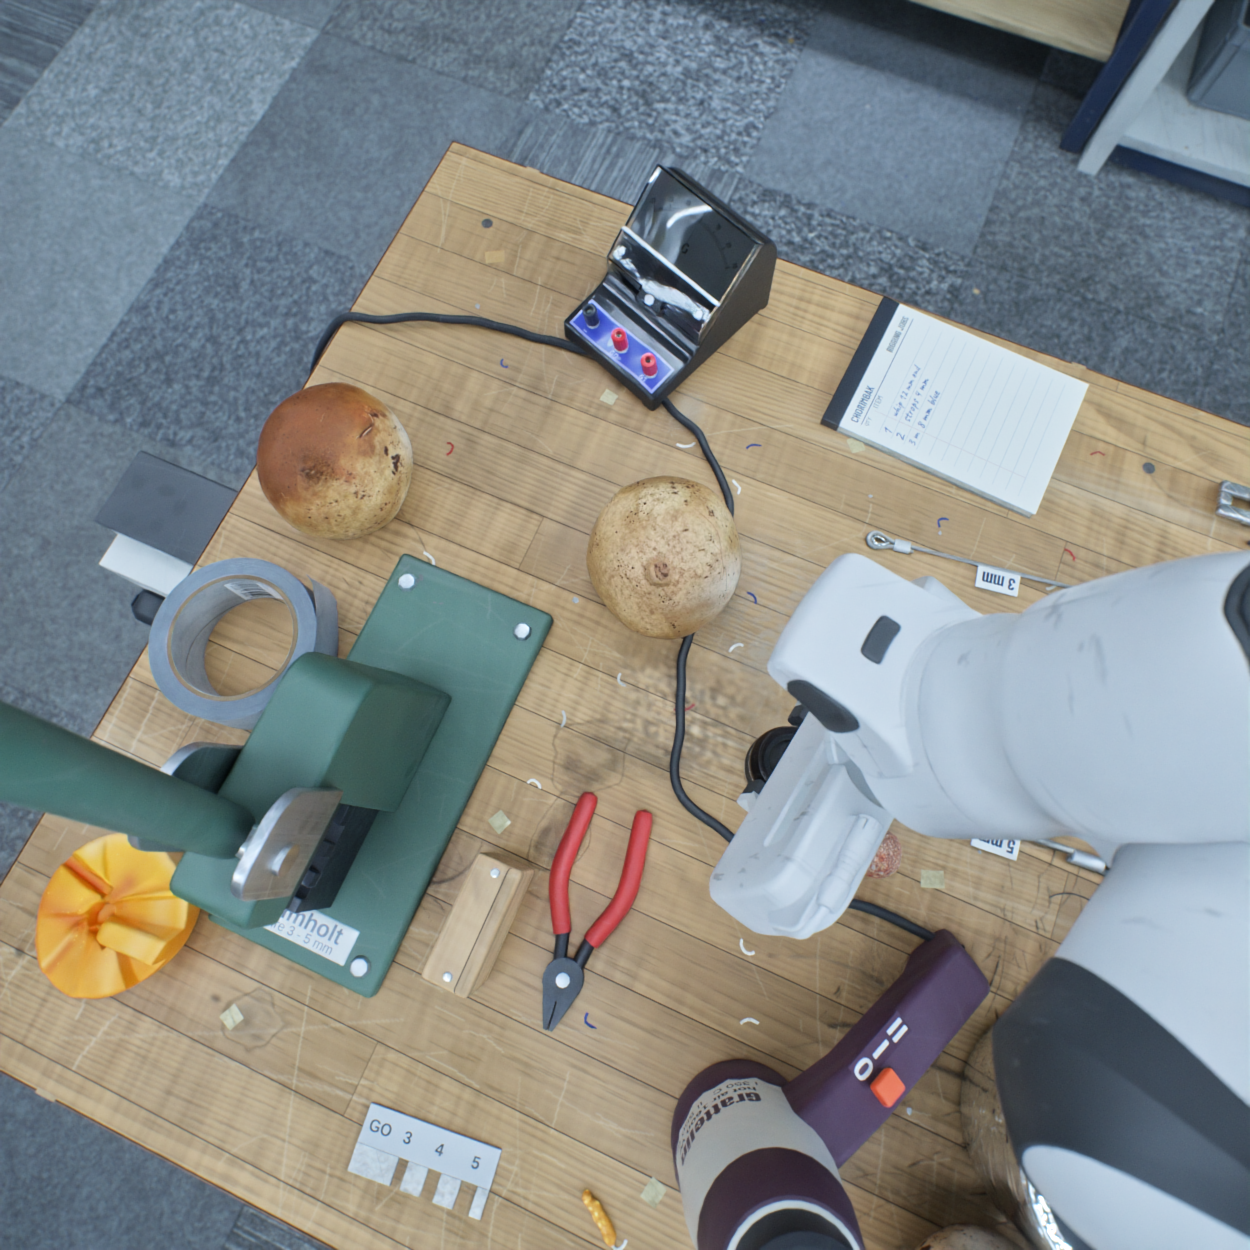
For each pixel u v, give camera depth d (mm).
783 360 679
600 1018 544
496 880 504
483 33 1913
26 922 561
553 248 709
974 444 647
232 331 1697
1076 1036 245
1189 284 1726
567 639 614
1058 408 656
